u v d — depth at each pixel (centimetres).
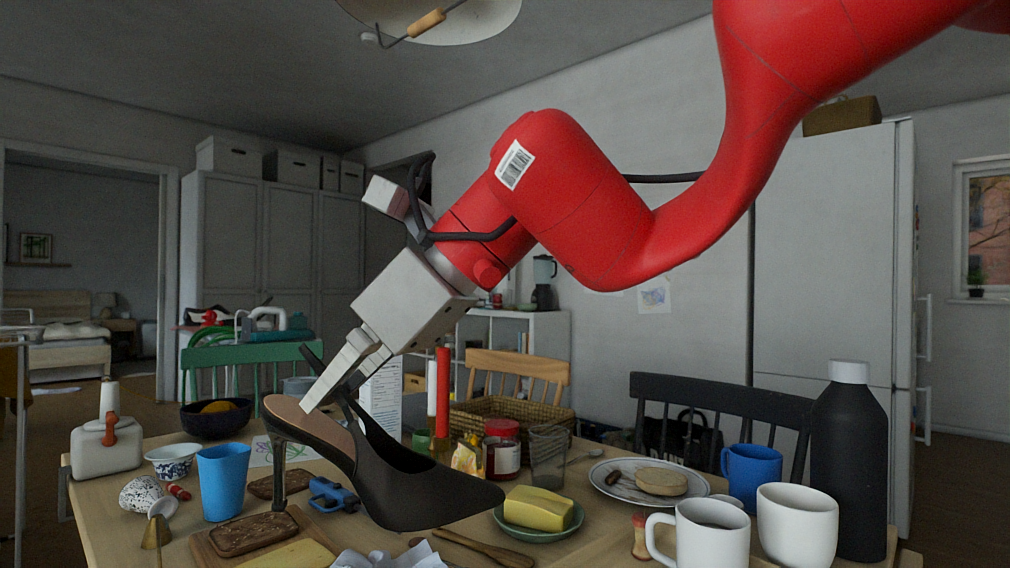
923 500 246.7
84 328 520.2
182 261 415.1
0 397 157.4
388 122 430.3
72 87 363.3
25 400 162.8
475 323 345.9
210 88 361.0
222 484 68.6
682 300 261.7
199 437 104.2
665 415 114.4
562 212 29.8
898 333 201.9
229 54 306.7
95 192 659.3
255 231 416.7
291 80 344.5
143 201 699.0
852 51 20.5
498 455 85.0
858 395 63.0
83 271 651.0
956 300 363.0
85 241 652.2
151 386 484.7
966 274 365.0
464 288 39.0
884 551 61.8
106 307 653.9
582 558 58.1
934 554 195.8
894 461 202.6
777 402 97.1
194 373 149.4
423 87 353.0
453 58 307.2
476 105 380.4
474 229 36.7
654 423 252.6
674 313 264.8
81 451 82.0
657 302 271.7
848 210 214.4
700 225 28.9
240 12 258.8
